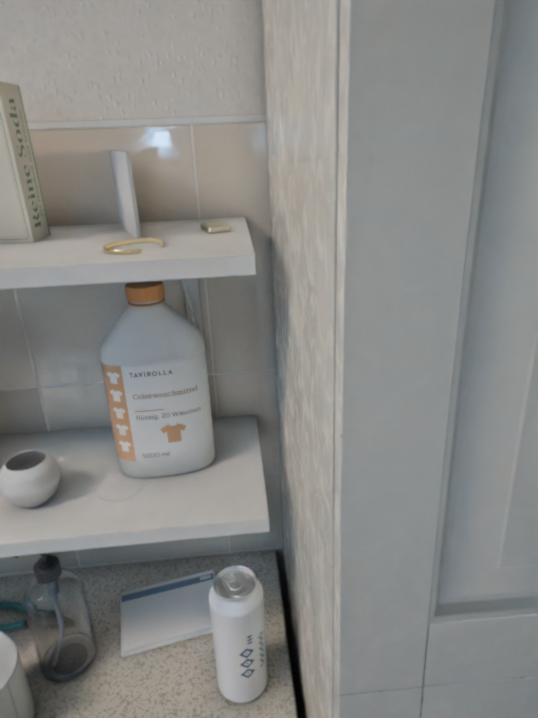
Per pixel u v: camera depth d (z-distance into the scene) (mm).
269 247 716
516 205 272
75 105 633
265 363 783
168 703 684
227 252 491
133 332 603
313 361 391
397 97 242
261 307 748
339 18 246
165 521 598
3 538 585
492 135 260
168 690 699
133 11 602
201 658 739
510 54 247
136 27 608
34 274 468
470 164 256
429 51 236
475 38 236
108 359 612
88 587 863
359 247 267
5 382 761
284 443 724
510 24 242
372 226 264
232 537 904
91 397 781
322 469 384
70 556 890
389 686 398
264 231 707
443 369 299
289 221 482
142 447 653
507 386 311
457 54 238
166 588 834
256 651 651
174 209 687
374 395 301
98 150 653
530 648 395
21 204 560
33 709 681
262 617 648
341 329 286
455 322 288
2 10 593
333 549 369
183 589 832
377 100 242
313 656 540
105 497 643
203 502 626
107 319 737
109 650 757
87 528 593
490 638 387
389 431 312
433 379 301
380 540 343
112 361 610
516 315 294
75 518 610
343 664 385
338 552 348
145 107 639
